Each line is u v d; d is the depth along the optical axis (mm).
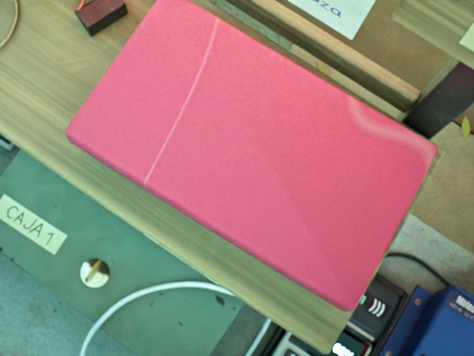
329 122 546
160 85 547
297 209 523
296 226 519
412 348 791
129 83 546
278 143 538
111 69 549
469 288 854
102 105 539
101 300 742
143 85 547
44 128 585
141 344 730
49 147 580
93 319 735
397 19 446
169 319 740
